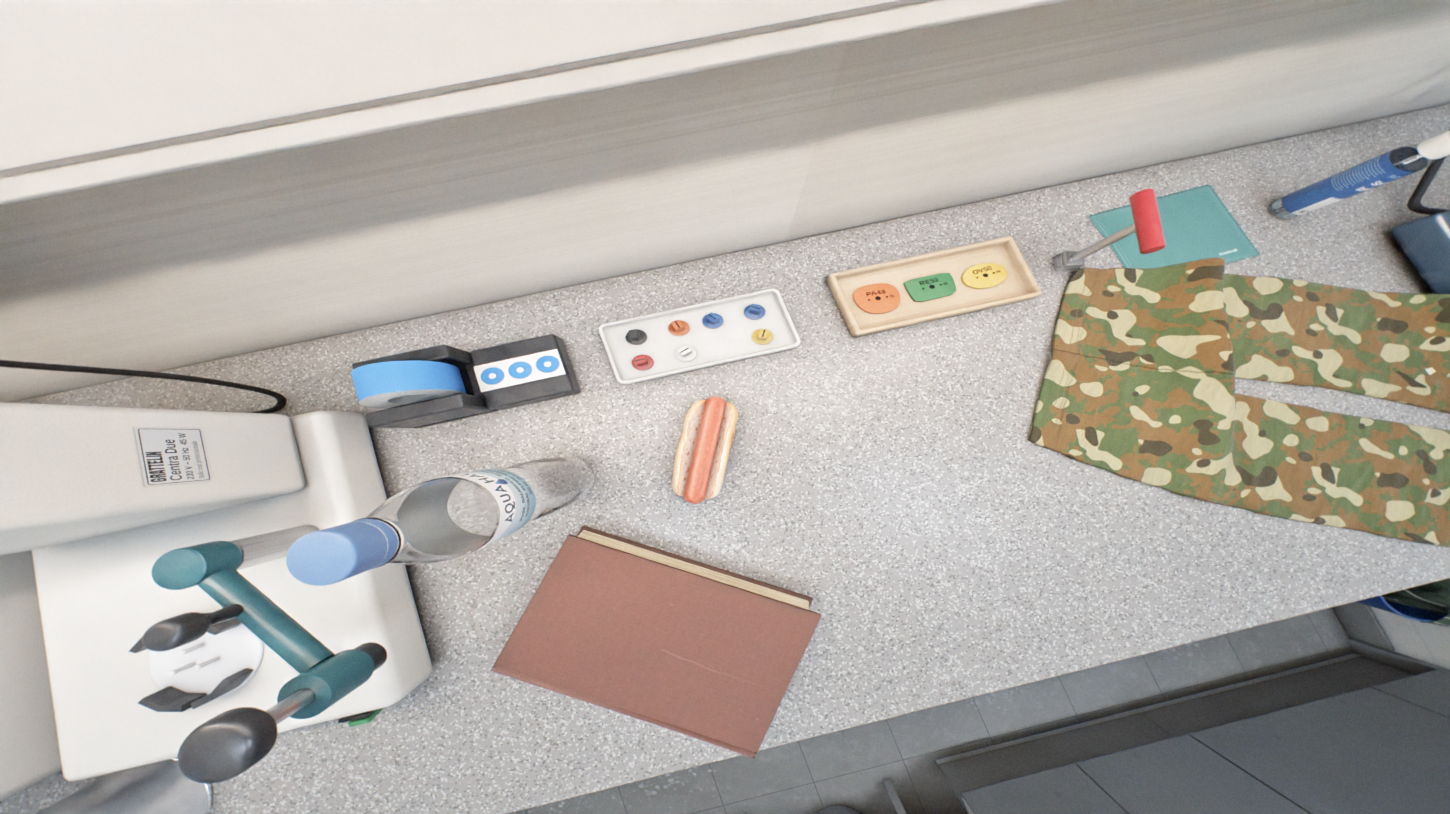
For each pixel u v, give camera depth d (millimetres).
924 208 376
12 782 269
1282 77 293
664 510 339
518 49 126
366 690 273
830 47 187
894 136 262
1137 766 945
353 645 277
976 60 214
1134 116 301
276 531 269
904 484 343
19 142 121
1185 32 228
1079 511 340
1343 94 337
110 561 285
